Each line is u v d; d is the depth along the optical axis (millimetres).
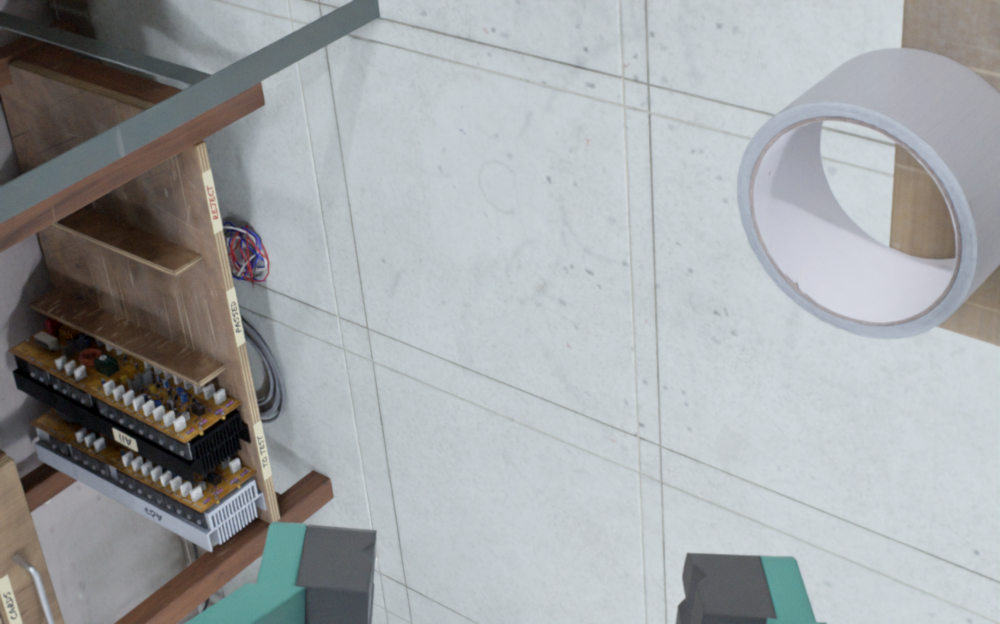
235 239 2432
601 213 1898
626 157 1831
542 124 1891
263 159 2288
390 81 2031
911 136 518
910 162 581
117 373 2463
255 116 2252
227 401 2378
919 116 523
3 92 2401
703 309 1863
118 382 2442
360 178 2164
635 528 2135
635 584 2192
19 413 2648
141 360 2487
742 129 1701
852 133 1613
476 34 1892
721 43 1666
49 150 2394
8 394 2618
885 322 561
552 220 1958
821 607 1972
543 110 1880
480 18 1876
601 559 2215
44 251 2555
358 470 2514
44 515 2755
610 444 2087
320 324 2391
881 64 551
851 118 530
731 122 1707
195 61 2283
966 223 520
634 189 1845
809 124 585
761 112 1675
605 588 2241
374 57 2029
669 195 1814
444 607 2540
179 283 2331
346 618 207
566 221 1943
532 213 1975
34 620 2153
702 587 210
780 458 1897
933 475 1756
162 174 2223
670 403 1976
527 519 2284
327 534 216
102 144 1706
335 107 2127
